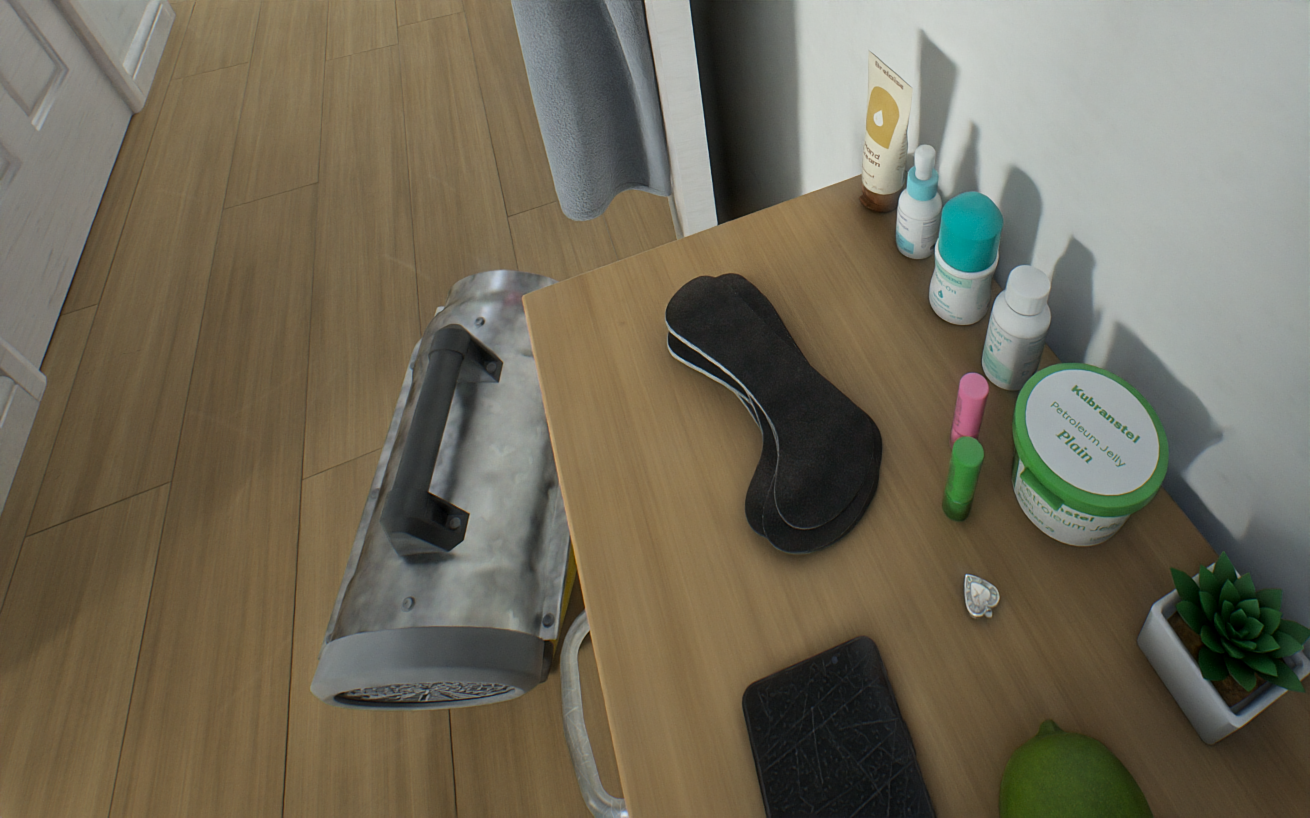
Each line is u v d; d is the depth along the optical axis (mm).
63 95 1724
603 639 404
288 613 1106
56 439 1314
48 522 1207
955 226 504
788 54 946
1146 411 430
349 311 1512
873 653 391
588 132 1083
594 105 1090
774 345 513
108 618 1103
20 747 991
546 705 1019
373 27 2317
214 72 2144
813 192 659
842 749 361
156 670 1054
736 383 510
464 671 805
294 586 1133
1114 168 451
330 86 2088
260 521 1205
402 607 823
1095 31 434
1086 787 313
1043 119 502
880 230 625
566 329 554
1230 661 352
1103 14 425
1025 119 521
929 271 592
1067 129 482
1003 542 440
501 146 1889
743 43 1121
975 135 587
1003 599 417
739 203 1453
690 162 867
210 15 2380
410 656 795
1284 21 326
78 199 1669
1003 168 563
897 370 526
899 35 658
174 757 981
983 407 449
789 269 594
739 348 510
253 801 948
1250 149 360
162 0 2323
